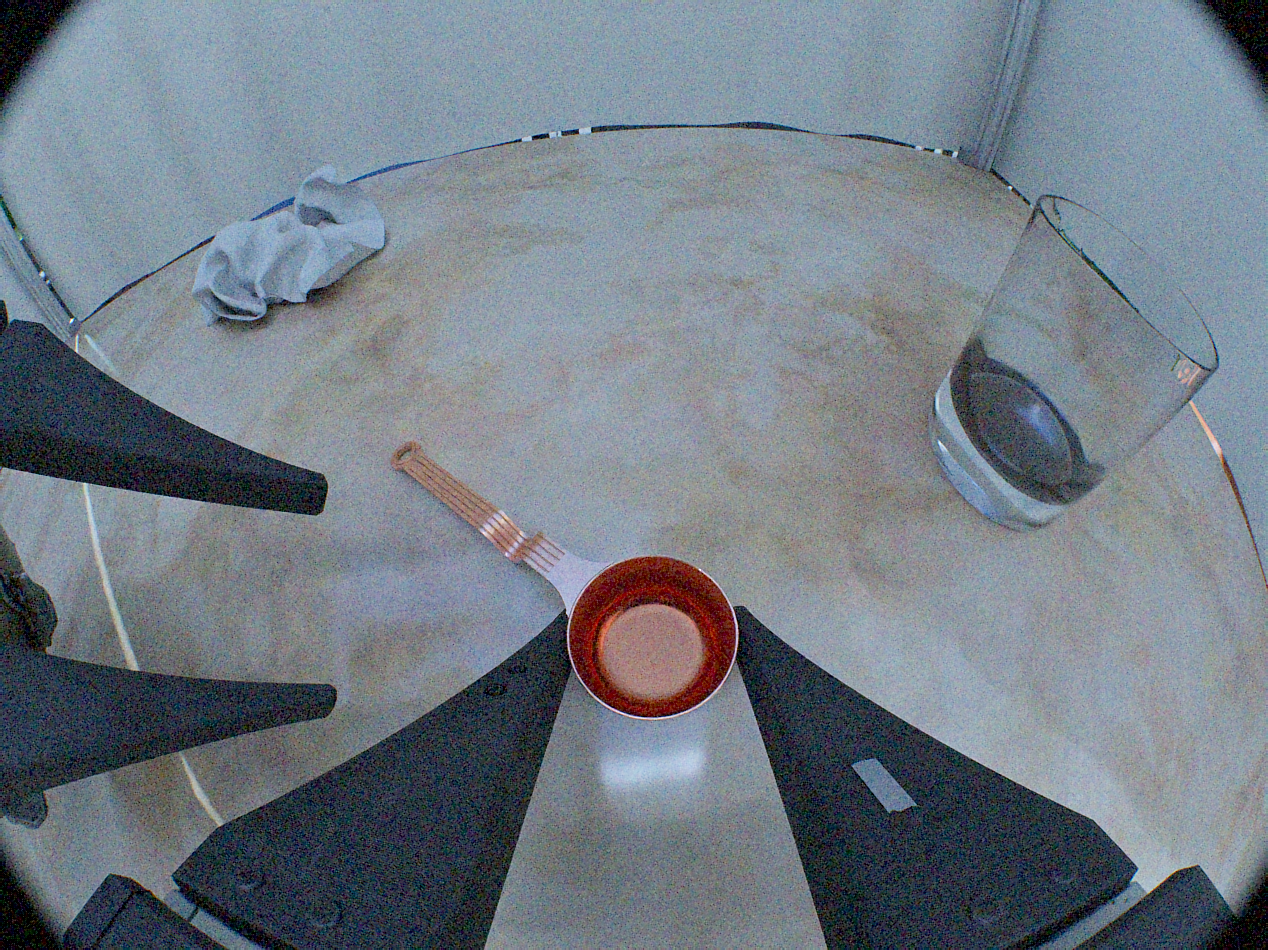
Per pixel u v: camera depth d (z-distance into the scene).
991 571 0.148
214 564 0.155
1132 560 0.143
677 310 0.218
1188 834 0.066
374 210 0.277
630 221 0.263
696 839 0.111
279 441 0.187
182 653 0.133
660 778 0.121
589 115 0.354
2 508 0.172
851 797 0.053
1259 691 0.085
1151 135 0.152
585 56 0.302
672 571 0.136
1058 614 0.136
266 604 0.147
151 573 0.151
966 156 0.352
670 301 0.222
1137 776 0.094
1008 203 0.320
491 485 0.172
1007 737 0.117
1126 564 0.143
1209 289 0.155
